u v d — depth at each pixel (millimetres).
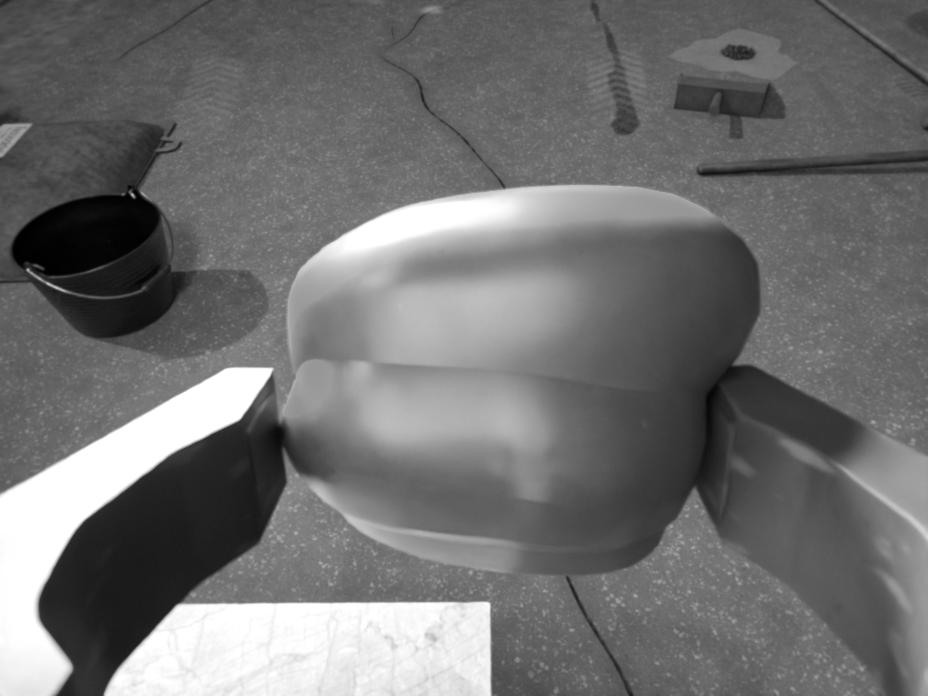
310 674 387
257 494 129
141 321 1774
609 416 114
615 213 120
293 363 147
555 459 112
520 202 123
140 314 1758
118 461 108
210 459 118
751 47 2766
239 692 382
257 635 404
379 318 120
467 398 115
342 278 125
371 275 123
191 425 119
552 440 112
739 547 125
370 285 122
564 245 116
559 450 112
